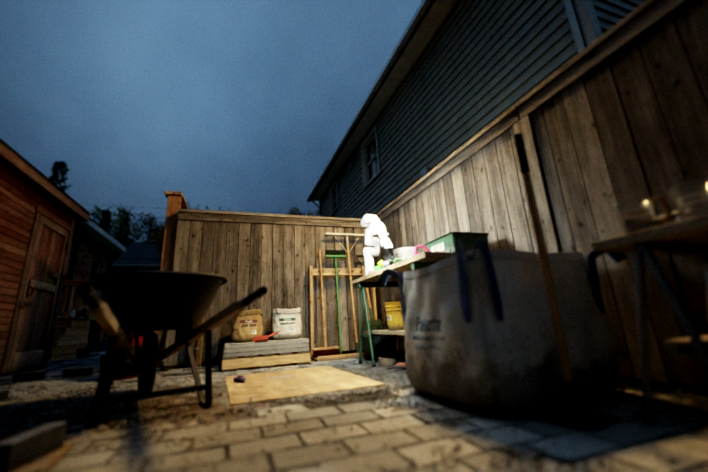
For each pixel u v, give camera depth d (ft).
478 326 4.545
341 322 14.056
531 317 4.586
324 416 4.772
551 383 4.422
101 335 31.998
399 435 3.825
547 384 4.390
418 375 5.595
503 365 4.300
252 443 3.827
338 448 3.480
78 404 6.525
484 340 4.422
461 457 3.142
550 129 6.908
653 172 5.165
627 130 5.533
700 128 4.658
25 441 3.381
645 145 5.283
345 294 14.454
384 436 3.818
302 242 14.442
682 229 3.511
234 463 3.271
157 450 3.776
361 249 15.296
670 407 4.281
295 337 12.192
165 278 5.617
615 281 5.605
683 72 4.866
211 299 6.349
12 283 13.173
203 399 6.028
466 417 4.375
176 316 5.797
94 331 35.399
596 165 5.989
